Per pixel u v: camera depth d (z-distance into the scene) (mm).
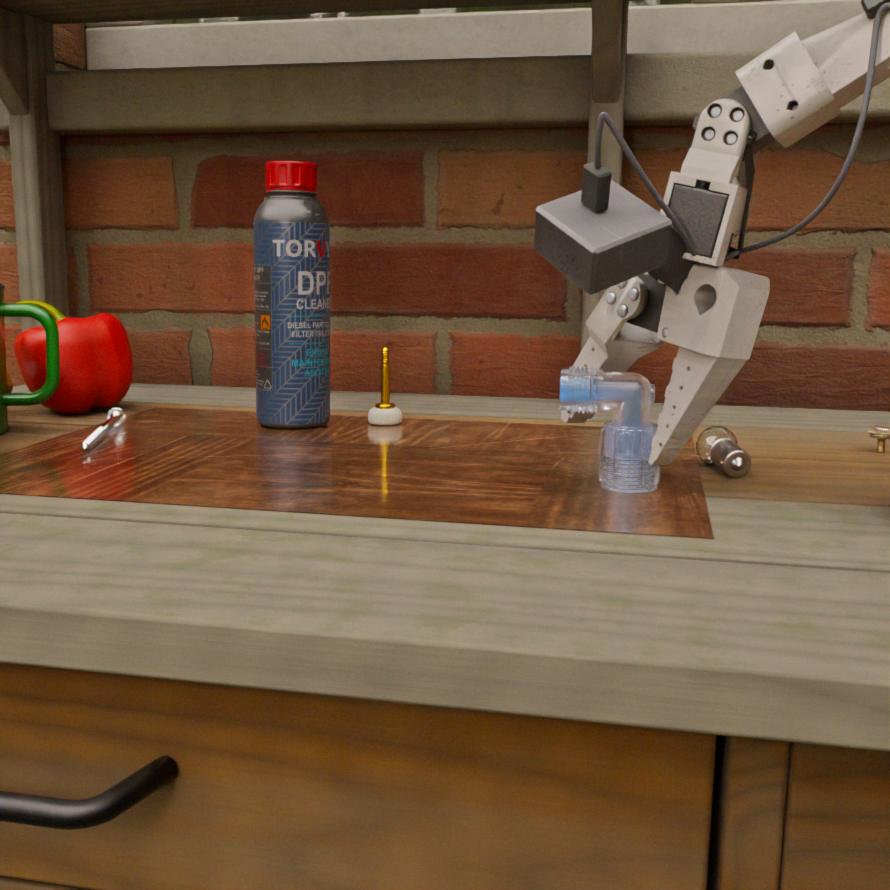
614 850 348
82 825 343
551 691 302
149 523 438
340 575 369
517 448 615
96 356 714
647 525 440
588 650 301
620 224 417
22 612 335
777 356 815
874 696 282
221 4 795
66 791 391
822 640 310
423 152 843
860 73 418
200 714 372
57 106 865
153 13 826
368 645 311
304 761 367
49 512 455
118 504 470
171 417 719
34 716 388
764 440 655
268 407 671
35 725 388
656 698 295
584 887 353
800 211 792
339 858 371
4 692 388
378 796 363
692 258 449
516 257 843
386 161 851
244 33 937
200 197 890
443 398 835
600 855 350
